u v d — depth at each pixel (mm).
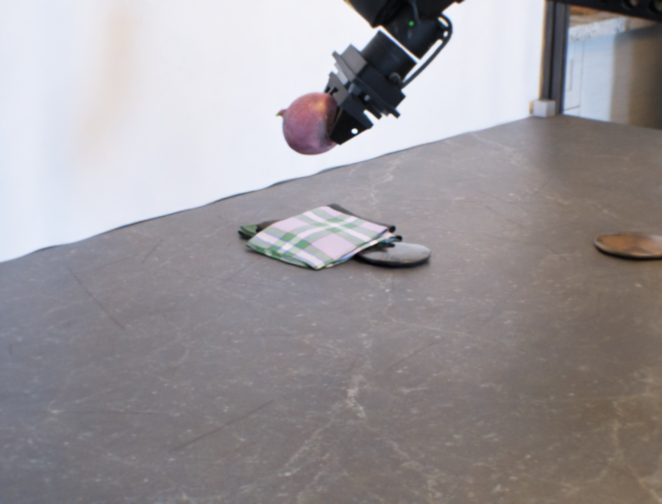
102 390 1489
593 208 2165
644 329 1690
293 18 2216
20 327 1651
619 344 1643
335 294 1781
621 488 1306
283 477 1315
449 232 2033
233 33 2121
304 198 2178
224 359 1576
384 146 2444
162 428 1406
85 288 1780
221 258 1902
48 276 1819
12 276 1816
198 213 2093
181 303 1738
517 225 2073
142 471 1318
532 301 1773
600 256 1947
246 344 1619
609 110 3464
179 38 2037
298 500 1273
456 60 2547
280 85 2226
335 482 1308
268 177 2237
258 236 1942
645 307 1761
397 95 1718
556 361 1591
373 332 1663
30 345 1600
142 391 1489
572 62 3296
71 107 1908
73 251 1916
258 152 2206
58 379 1513
